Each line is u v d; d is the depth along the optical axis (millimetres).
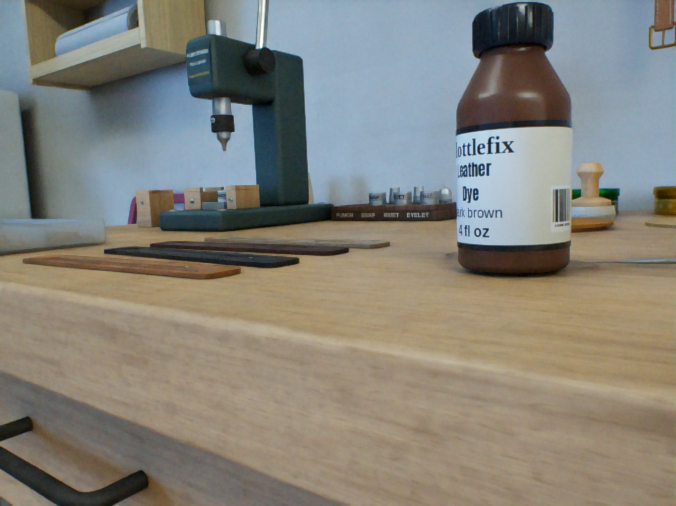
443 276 238
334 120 969
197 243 416
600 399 107
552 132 218
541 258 223
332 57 956
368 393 141
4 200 1556
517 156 218
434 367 129
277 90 676
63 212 1585
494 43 225
